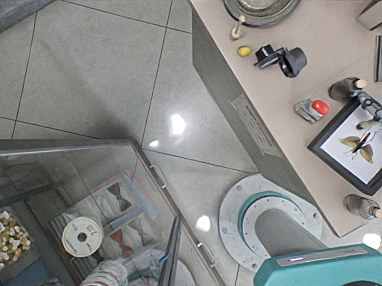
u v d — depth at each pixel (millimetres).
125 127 1649
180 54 1639
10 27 1644
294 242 1073
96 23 1641
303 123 743
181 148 1648
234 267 1656
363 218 746
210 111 1643
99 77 1645
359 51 739
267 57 685
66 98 1649
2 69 1649
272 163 1136
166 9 1636
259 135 1052
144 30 1639
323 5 738
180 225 1420
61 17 1642
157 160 1650
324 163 745
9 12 1511
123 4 1638
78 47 1644
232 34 716
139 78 1643
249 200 1561
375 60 740
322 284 744
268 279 747
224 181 1649
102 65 1644
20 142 561
